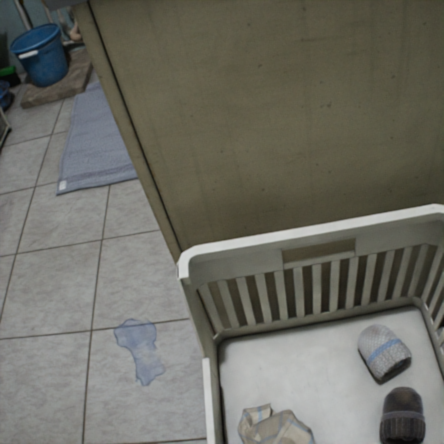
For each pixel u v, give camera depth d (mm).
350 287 669
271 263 605
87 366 1067
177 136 518
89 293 1211
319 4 406
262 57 449
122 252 1286
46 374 1065
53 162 1631
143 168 553
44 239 1376
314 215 637
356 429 616
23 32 2057
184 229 641
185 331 1089
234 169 563
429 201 632
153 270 1226
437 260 612
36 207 1483
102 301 1186
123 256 1276
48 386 1042
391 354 628
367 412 629
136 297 1177
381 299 707
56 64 1911
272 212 627
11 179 1616
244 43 436
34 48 1781
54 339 1130
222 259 590
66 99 1925
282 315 713
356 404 641
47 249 1346
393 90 486
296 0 403
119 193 1451
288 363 706
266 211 624
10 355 1115
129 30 415
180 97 479
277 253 590
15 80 2103
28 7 1960
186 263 553
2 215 1490
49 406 1005
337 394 657
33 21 2020
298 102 493
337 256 606
